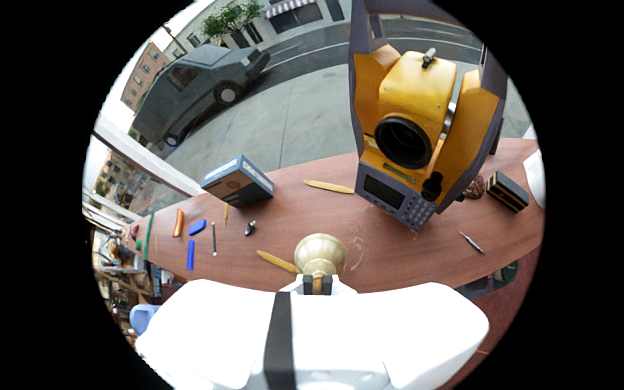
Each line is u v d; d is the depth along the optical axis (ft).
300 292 0.408
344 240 1.012
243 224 1.342
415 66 0.270
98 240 12.000
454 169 0.396
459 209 0.795
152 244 2.060
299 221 1.171
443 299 0.228
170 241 1.762
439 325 0.170
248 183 1.112
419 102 0.264
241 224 1.350
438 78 0.235
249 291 0.308
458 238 0.737
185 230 1.675
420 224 0.625
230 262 1.238
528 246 0.394
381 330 0.195
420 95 0.255
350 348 0.171
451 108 0.311
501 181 0.556
